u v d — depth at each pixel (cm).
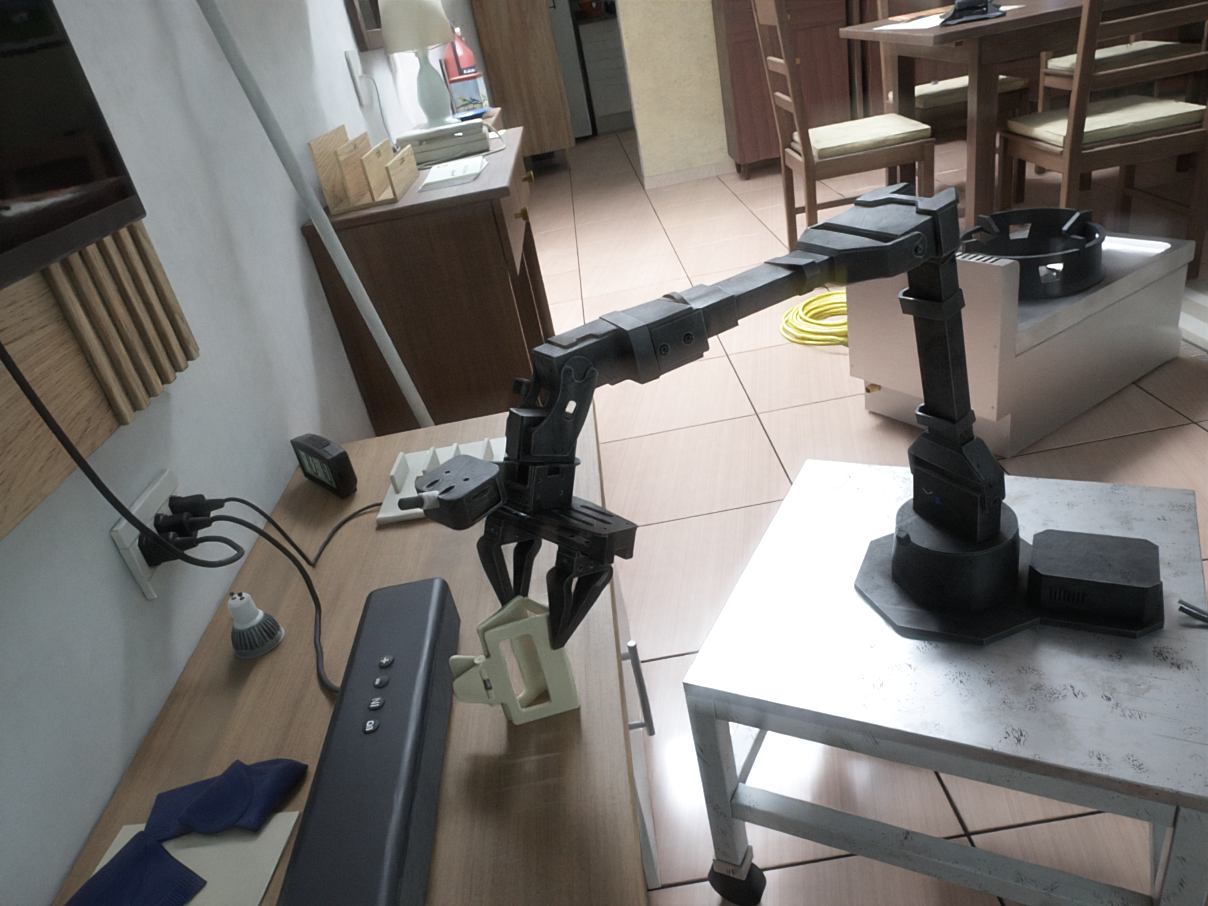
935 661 84.9
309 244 143.7
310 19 170.9
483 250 145.9
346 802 57.2
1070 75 334.6
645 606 161.9
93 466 76.7
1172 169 345.0
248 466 106.9
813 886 107.1
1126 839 105.0
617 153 636.1
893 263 66.9
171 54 107.3
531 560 68.6
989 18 251.1
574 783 62.7
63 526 71.3
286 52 152.2
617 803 60.4
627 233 417.4
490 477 55.9
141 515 80.5
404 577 90.9
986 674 82.3
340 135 159.3
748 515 182.5
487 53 571.7
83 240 58.7
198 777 70.3
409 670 68.0
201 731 75.3
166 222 98.0
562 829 59.4
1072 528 99.1
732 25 430.4
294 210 140.9
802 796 118.9
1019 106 325.5
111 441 80.0
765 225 384.5
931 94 328.3
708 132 488.1
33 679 64.8
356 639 73.1
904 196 72.0
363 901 50.3
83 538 73.5
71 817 66.0
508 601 67.3
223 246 111.7
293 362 128.1
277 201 134.0
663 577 168.8
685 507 189.9
